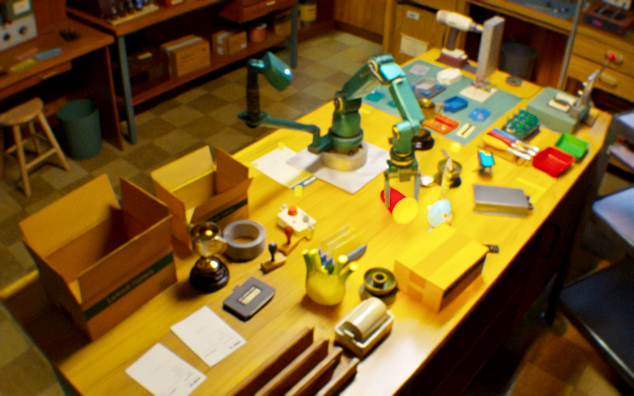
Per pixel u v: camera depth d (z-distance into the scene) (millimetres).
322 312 1404
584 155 2013
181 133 3735
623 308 2388
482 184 1783
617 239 2047
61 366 1230
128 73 3537
